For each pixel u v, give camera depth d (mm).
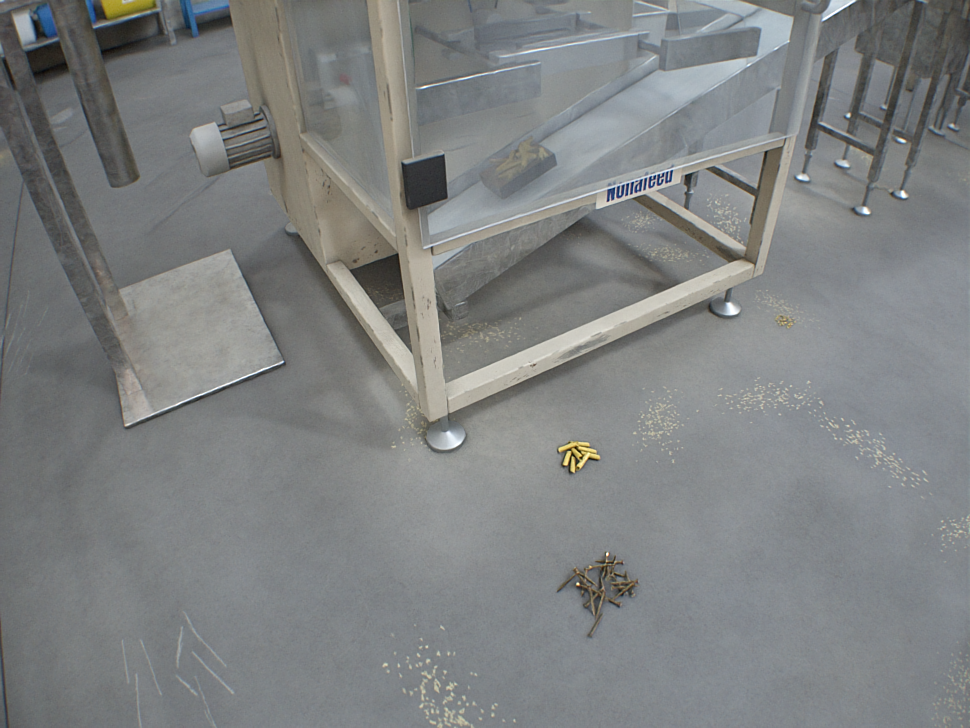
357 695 940
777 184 1323
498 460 1276
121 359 1370
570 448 1282
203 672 964
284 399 1421
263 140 1500
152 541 1151
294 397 1425
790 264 1741
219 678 957
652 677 943
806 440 1274
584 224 1916
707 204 1995
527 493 1215
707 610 1020
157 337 1586
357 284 1453
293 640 1008
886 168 2214
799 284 1671
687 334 1532
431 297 1019
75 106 3197
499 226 1005
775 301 1618
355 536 1157
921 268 1723
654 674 947
